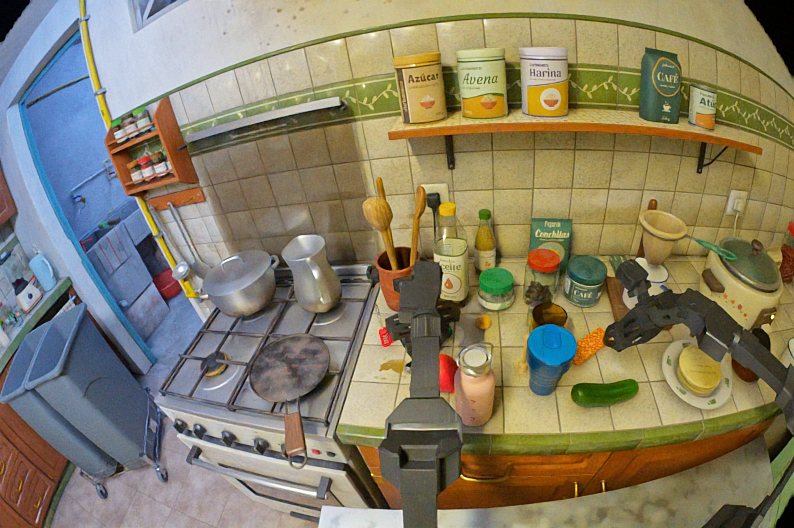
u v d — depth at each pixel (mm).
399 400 693
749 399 465
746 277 526
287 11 686
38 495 1087
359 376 759
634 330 579
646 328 504
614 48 591
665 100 553
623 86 641
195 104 865
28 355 1211
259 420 736
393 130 705
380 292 980
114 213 2502
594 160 776
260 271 961
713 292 626
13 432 1059
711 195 725
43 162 1770
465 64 613
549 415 600
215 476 1492
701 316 377
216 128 880
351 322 959
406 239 1043
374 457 743
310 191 997
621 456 594
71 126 1978
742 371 500
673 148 690
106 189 2464
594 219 876
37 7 404
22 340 1194
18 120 1030
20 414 953
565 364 549
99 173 2366
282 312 1013
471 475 731
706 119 529
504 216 933
